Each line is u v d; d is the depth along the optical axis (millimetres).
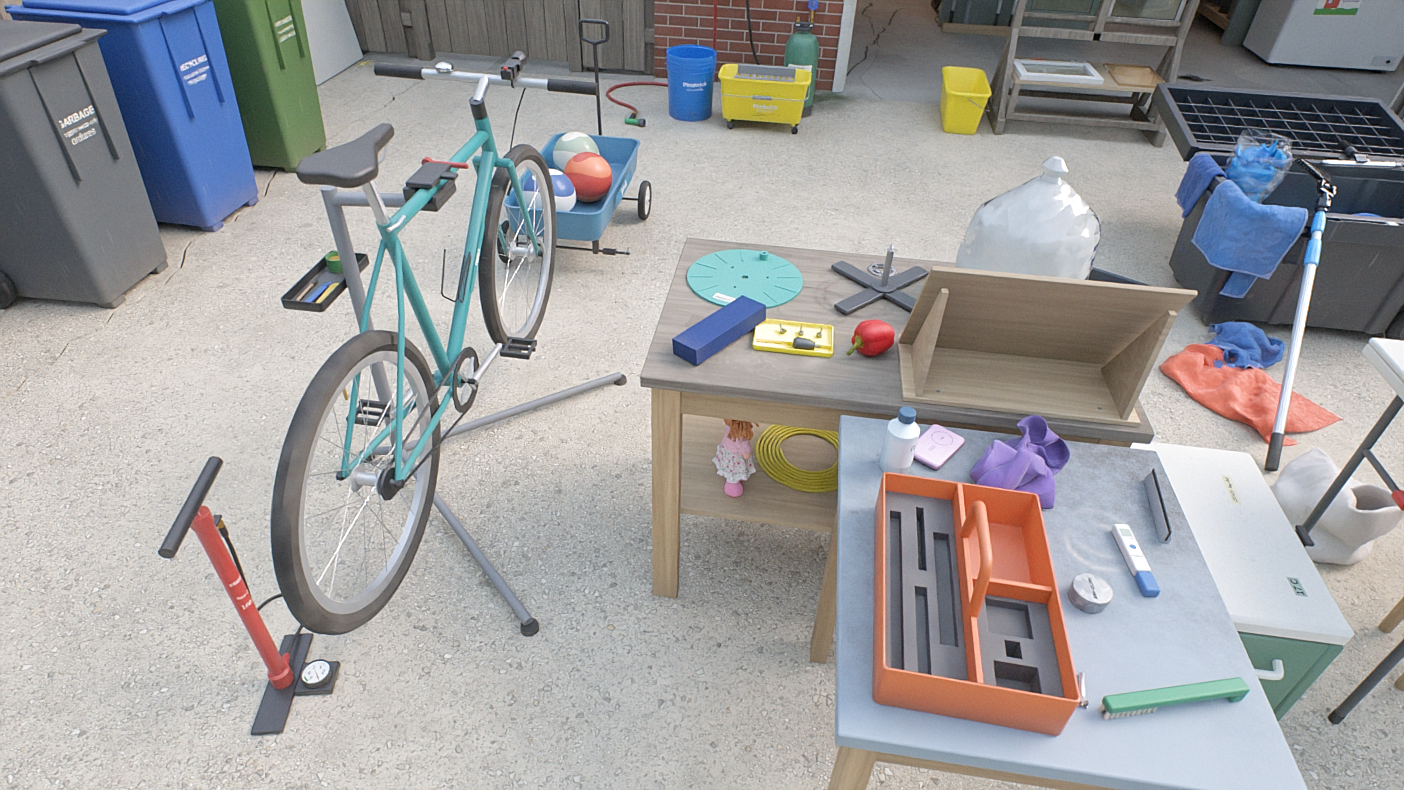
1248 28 6454
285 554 1449
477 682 1910
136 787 1699
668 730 1829
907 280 1942
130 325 3031
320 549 2213
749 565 2208
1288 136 3456
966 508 1358
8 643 1959
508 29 5480
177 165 3388
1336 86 5764
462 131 4652
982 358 1702
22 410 2635
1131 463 1504
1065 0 6524
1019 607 1195
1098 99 5075
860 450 1512
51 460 2457
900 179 4279
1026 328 1592
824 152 4545
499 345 2230
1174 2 7612
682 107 4823
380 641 1991
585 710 1861
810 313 1845
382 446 2468
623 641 2009
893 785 1744
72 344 2927
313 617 1554
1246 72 5977
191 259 3427
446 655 1965
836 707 1114
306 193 3958
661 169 4300
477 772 1742
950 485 1334
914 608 1177
